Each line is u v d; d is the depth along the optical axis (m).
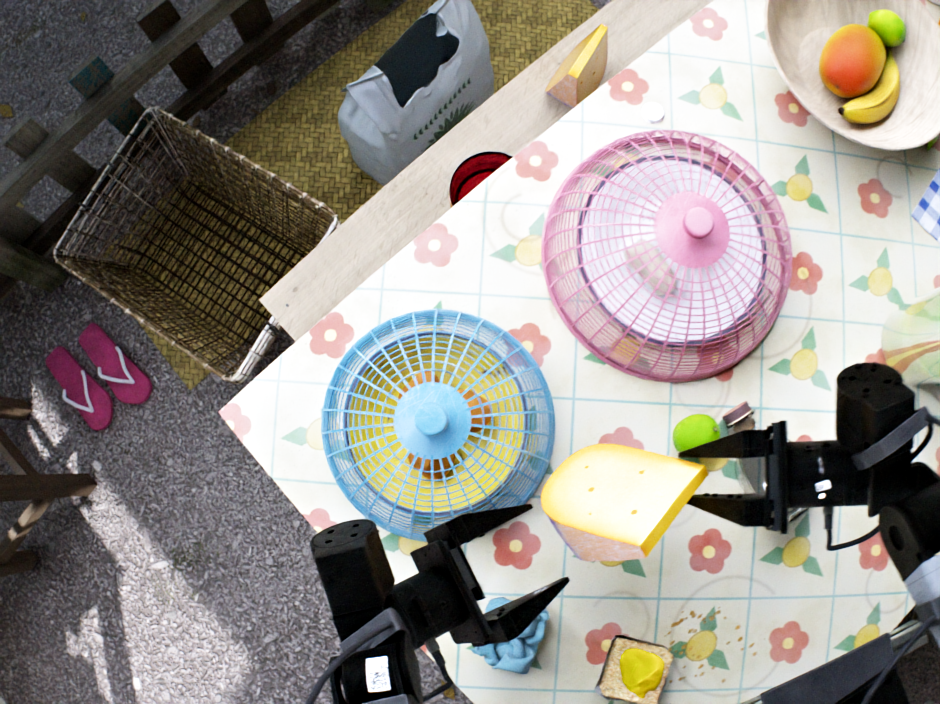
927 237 0.947
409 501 0.854
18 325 1.715
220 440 1.685
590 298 0.934
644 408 0.918
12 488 1.295
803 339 0.929
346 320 0.931
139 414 1.691
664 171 0.924
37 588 1.639
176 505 1.667
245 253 1.698
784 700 0.839
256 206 1.746
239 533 1.660
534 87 1.310
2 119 1.782
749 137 0.961
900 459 0.589
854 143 0.963
